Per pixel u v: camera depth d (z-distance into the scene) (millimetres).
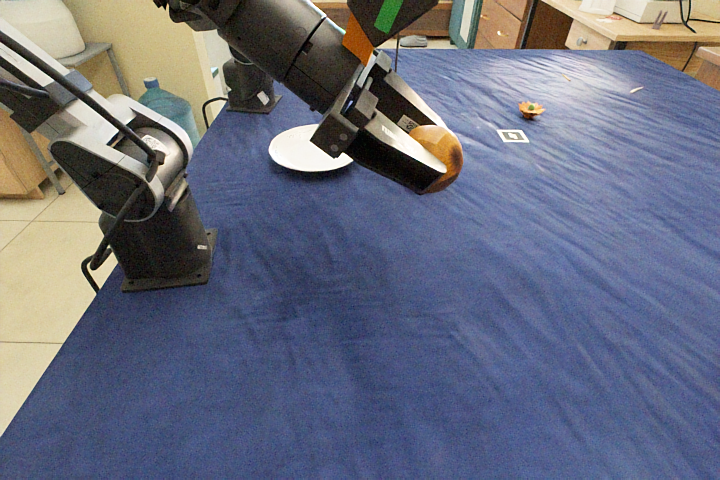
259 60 264
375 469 277
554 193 542
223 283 412
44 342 1219
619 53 1053
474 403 314
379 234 474
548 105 779
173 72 1788
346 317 379
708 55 945
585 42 1461
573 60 1004
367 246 457
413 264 435
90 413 307
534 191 546
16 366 1155
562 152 632
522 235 473
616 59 1012
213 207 515
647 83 877
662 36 1252
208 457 283
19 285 1399
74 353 348
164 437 293
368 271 426
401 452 286
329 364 340
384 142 247
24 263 1485
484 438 294
